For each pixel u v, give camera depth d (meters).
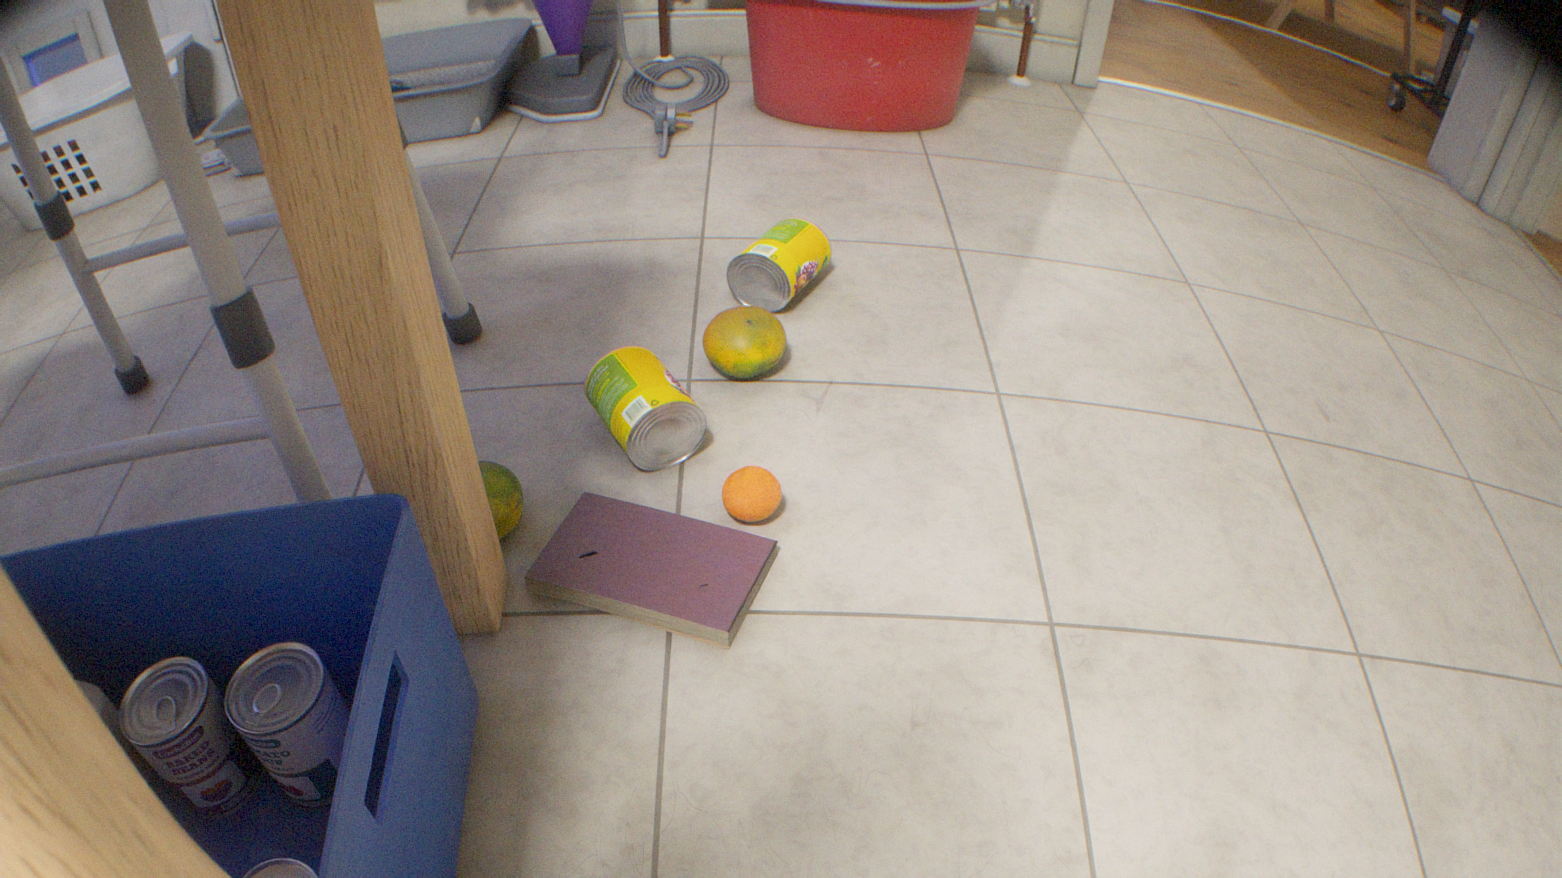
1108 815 0.715
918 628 0.783
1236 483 0.874
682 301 0.977
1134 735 0.745
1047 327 0.972
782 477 0.854
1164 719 0.752
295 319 0.994
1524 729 0.763
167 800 0.705
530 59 1.345
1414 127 1.554
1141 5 1.748
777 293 0.937
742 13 1.276
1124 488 0.861
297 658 0.629
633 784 0.723
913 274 1.009
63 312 1.070
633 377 0.809
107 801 0.140
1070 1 1.202
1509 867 0.701
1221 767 0.734
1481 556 0.858
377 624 0.513
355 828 0.490
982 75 1.348
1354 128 1.456
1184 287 1.035
